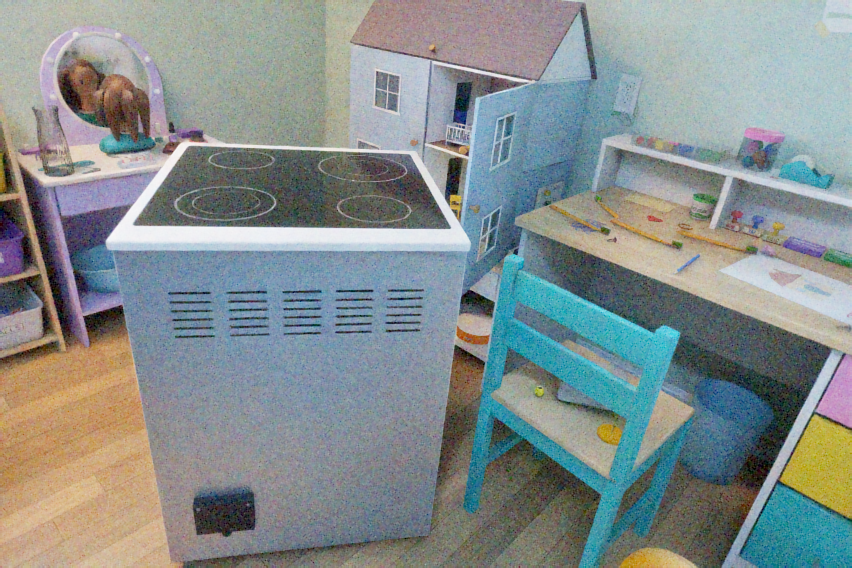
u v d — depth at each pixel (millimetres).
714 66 1584
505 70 1618
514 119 1487
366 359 1105
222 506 1190
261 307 1009
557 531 1484
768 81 1507
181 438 1114
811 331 1097
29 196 1915
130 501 1453
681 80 1652
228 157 1316
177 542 1246
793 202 1516
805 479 1214
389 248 972
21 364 1890
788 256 1419
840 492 1174
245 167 1261
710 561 1446
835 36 1388
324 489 1252
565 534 1478
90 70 1977
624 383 1051
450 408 1878
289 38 2533
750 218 1599
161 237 905
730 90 1573
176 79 2243
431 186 1256
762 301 1182
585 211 1590
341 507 1289
